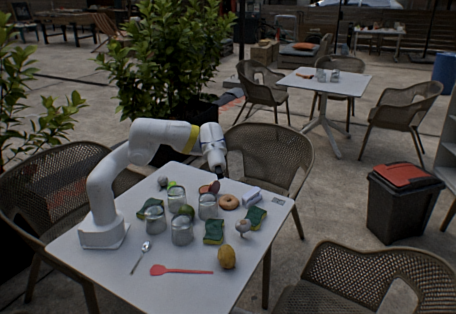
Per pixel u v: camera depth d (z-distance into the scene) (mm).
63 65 6717
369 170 2978
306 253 2037
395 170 2069
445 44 8161
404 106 2749
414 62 7336
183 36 2575
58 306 1678
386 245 2101
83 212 1766
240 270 1043
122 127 3812
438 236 2193
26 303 1691
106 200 1090
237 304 1703
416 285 1100
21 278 1835
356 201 2542
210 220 1227
